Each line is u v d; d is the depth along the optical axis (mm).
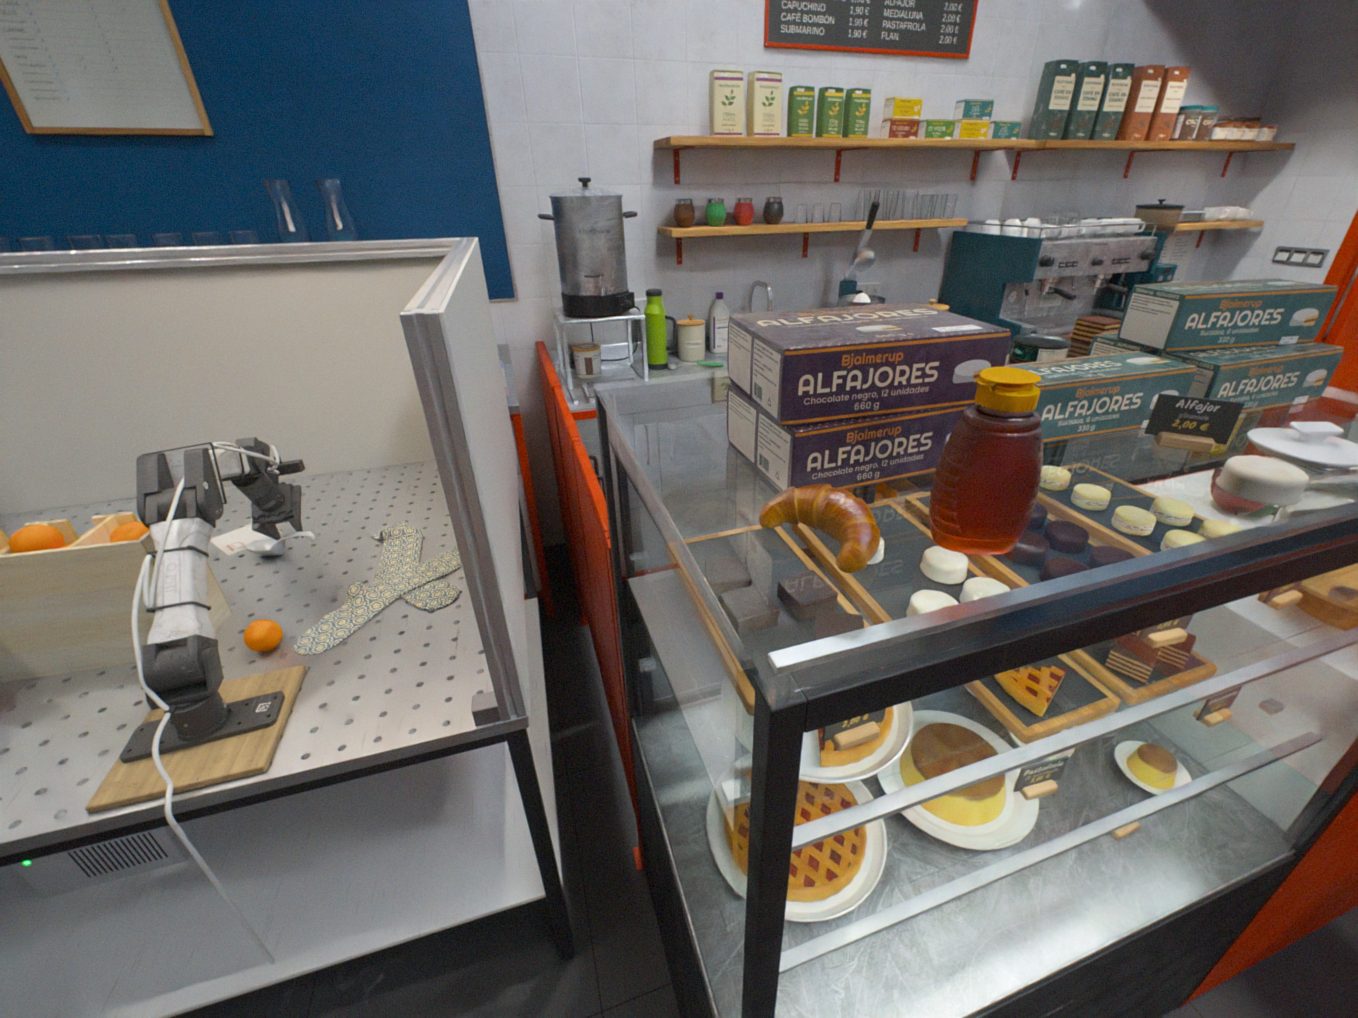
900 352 522
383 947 1161
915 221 2479
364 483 1703
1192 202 3194
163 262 1397
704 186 2351
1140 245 2532
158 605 881
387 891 1248
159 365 1518
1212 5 2714
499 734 947
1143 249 2548
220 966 1131
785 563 858
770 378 529
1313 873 1053
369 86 1889
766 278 2606
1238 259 3275
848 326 566
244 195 1909
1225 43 2825
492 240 2195
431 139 2002
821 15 2210
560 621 2358
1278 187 3060
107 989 1100
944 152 2612
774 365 516
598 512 1139
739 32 2154
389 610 1189
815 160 2447
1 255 1308
